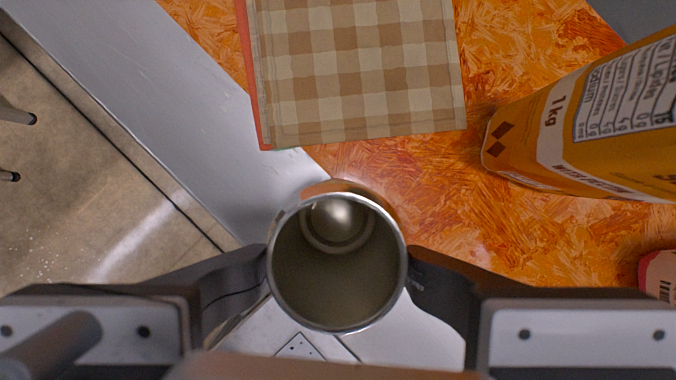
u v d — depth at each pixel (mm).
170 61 217
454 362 225
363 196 106
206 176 218
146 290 59
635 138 105
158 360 54
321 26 216
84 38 215
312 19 216
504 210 225
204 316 90
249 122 219
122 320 53
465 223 224
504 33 226
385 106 217
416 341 223
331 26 216
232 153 219
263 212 219
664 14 233
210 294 92
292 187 220
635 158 108
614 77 119
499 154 190
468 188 224
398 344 223
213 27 217
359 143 221
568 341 54
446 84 219
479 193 224
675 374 53
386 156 222
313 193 107
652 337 54
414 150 223
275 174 220
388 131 217
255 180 219
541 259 226
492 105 225
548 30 227
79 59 215
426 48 219
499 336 53
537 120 159
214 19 217
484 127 225
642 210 230
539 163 155
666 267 204
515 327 53
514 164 175
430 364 224
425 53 219
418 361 223
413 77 218
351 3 217
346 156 220
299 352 634
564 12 228
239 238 219
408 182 222
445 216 223
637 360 54
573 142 131
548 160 147
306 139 215
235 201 219
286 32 215
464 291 90
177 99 217
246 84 218
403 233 111
